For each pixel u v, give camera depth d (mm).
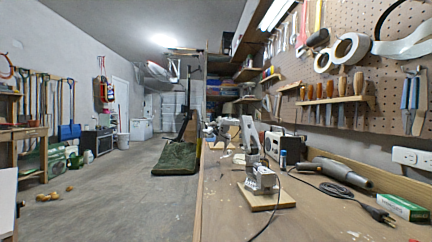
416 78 391
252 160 508
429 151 413
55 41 2831
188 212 1688
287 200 416
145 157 3654
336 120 658
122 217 1582
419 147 432
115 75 4719
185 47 4189
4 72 2129
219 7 2568
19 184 2206
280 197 431
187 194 2057
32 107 2483
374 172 505
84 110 3548
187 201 1896
